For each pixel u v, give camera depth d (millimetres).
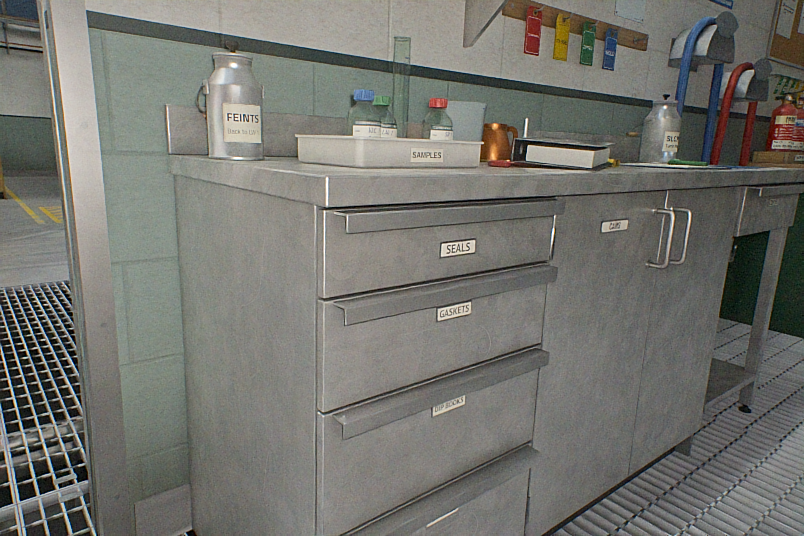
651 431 1477
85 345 1142
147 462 1247
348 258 734
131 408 1201
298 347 791
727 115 2583
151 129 1117
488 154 1482
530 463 1066
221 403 1079
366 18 1381
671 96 2424
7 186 8907
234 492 1074
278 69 1261
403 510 894
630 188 1116
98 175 1071
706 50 2230
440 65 1562
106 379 1154
